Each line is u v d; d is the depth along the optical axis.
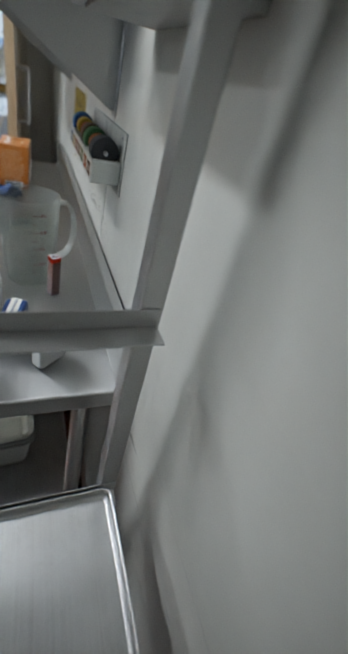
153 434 0.505
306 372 0.225
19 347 0.268
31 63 2.273
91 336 0.296
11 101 1.635
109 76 0.662
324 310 0.210
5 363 0.587
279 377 0.249
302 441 0.229
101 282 0.704
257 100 0.268
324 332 0.210
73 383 0.583
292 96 0.233
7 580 0.397
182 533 0.412
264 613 0.270
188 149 0.235
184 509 0.406
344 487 0.199
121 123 0.656
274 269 0.253
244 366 0.290
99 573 0.419
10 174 1.257
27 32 1.252
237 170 0.295
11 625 0.370
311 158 0.218
